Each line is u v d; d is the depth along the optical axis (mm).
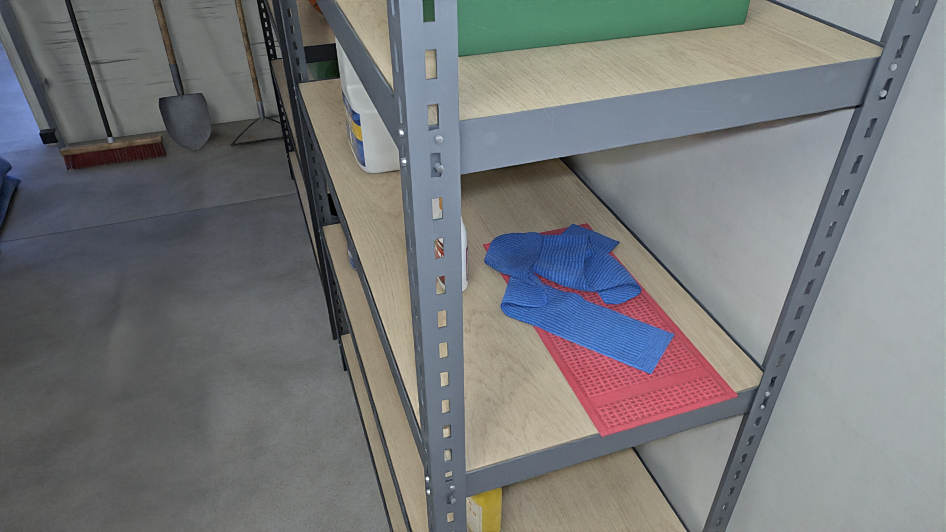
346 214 1166
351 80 1222
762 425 890
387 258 1063
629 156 1133
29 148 3469
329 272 2003
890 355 709
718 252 953
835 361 784
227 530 1749
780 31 648
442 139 481
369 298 1001
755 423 913
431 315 579
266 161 3357
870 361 735
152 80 3474
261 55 3580
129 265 2667
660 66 577
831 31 647
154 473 1890
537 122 508
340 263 1753
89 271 2636
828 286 771
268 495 1831
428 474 739
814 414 835
